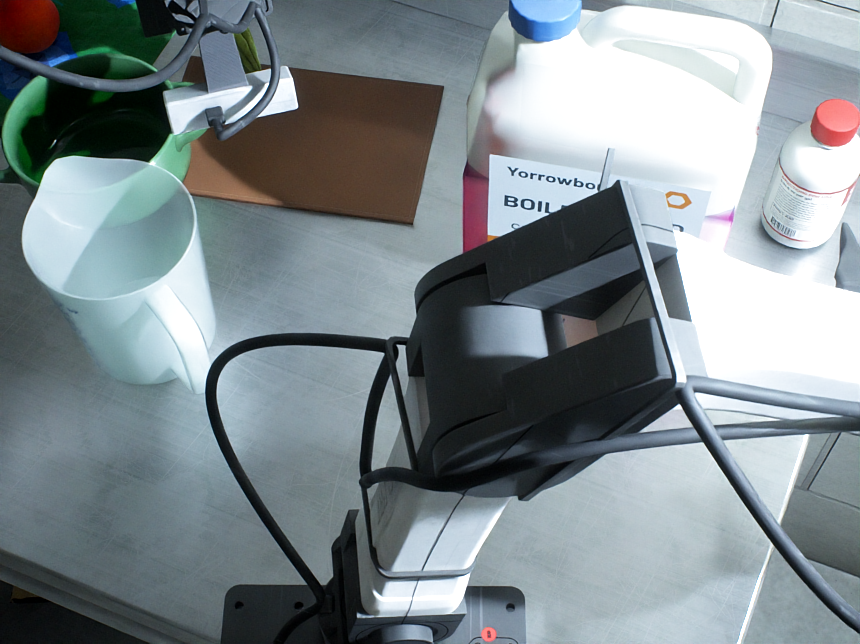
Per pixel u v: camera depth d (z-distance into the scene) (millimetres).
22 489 955
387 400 985
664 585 909
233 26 872
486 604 894
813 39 1049
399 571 708
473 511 646
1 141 1029
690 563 917
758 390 499
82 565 925
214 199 1080
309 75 1140
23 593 1624
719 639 889
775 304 547
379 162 1091
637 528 930
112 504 947
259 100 921
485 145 885
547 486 568
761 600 1822
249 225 1067
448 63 1148
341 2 1186
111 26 1176
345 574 788
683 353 499
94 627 1618
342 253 1051
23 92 1052
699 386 488
